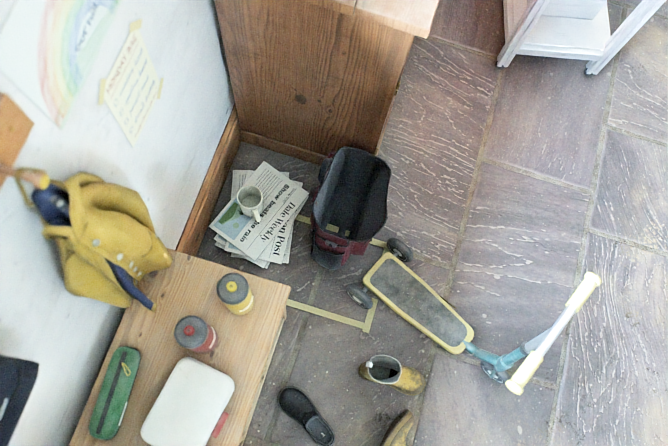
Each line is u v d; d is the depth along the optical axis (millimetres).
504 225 1963
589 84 2152
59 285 1016
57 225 813
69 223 831
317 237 1666
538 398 1805
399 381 1719
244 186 1763
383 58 1292
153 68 1118
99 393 1227
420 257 1907
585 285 1233
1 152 713
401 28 1159
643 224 2008
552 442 1771
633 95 2156
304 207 1918
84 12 825
